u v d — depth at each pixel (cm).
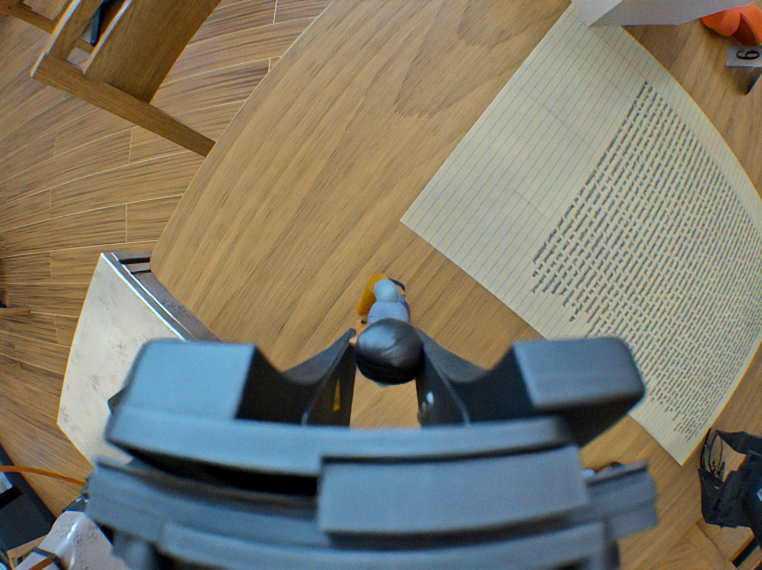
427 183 24.9
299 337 27.2
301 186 25.8
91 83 25.5
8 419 136.8
